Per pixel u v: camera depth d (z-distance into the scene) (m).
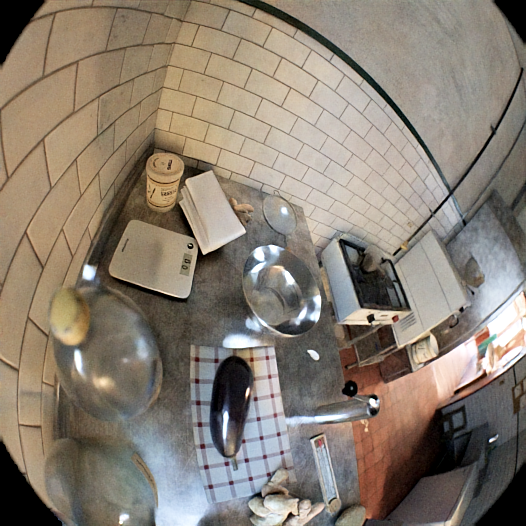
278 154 0.772
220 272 0.543
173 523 0.136
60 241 0.203
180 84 0.513
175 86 0.513
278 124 0.678
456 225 1.181
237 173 0.816
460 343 1.048
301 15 0.383
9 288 0.073
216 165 0.774
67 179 0.190
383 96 0.580
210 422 0.287
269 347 0.484
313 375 0.492
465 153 0.722
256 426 0.354
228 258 0.582
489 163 0.731
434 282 1.051
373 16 0.347
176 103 0.559
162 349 0.360
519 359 0.715
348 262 0.963
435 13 0.225
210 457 0.272
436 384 2.181
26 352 0.092
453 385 2.457
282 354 0.490
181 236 0.521
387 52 0.445
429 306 1.052
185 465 0.241
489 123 0.517
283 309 0.569
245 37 0.433
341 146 0.757
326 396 0.468
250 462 0.297
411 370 1.093
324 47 0.466
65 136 0.149
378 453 1.192
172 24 0.302
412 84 0.521
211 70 0.501
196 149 0.707
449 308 0.903
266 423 0.366
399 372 1.563
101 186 0.330
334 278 1.009
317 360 0.525
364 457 1.137
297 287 0.596
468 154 0.722
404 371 1.506
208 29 0.392
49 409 0.110
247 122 0.661
